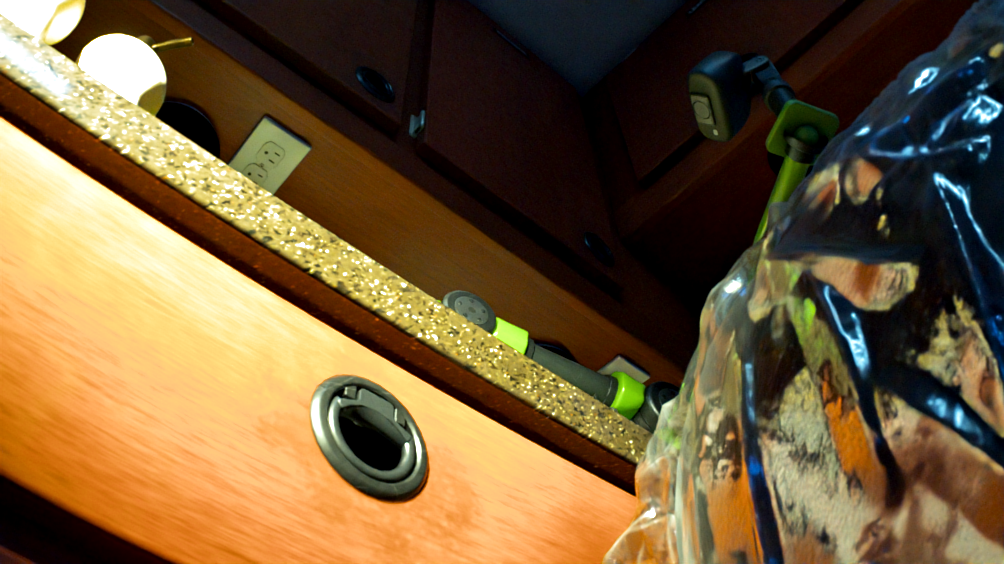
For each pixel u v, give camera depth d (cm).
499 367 46.2
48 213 30.6
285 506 30.9
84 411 26.7
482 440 42.7
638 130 149.5
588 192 137.3
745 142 128.2
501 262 110.3
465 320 46.7
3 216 28.7
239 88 92.3
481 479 40.6
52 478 24.1
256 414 32.9
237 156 97.2
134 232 33.9
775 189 80.5
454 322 45.8
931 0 112.5
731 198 135.0
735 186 133.5
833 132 77.3
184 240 36.0
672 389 96.4
